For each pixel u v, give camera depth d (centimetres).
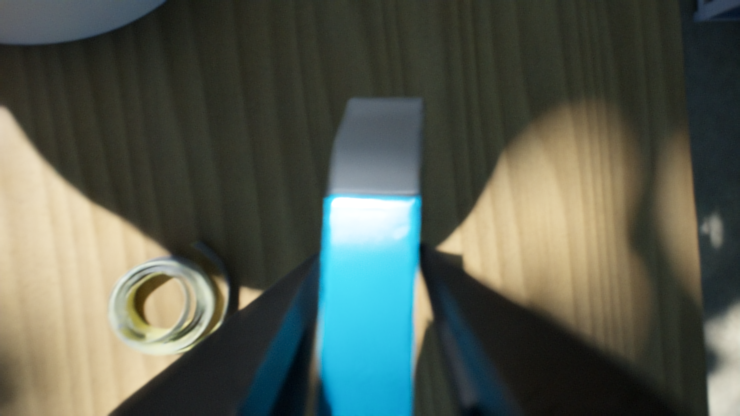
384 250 9.5
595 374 5.9
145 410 6.1
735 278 135.1
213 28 28.9
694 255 36.4
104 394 27.6
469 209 32.5
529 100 33.4
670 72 36.0
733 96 135.0
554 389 5.7
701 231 132.6
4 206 26.5
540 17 33.6
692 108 132.0
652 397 5.4
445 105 32.1
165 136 28.3
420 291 31.7
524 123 33.4
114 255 27.7
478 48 32.6
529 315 7.4
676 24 36.1
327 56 30.4
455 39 32.3
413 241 9.5
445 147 32.1
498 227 32.9
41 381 26.9
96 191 27.5
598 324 34.6
